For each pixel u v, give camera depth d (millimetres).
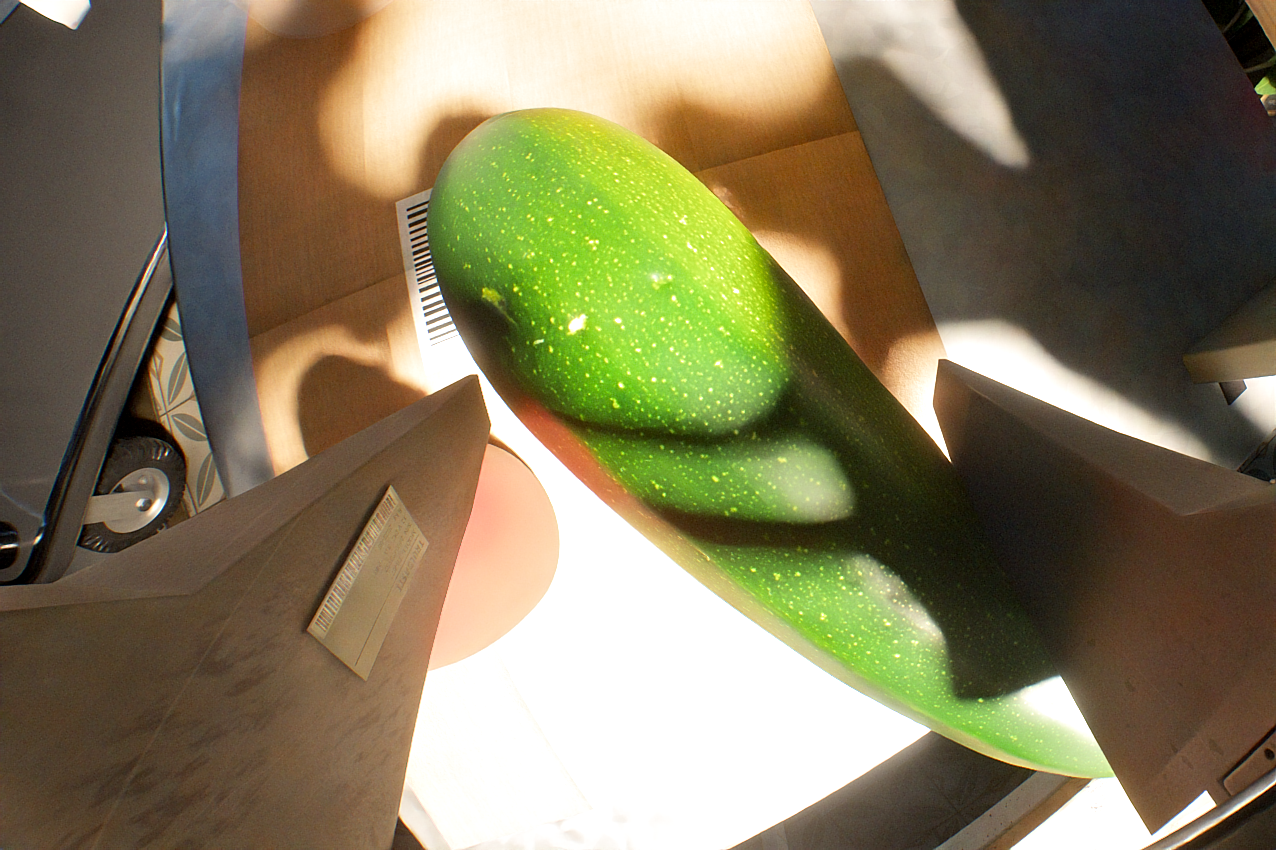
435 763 127
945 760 874
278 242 140
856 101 256
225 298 128
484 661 148
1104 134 309
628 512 72
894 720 205
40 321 238
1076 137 300
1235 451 301
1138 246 301
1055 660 73
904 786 835
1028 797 268
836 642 72
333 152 155
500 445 169
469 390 69
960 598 77
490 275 63
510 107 191
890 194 253
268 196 139
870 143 254
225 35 134
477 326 64
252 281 132
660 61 219
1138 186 310
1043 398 261
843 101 248
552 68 200
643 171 77
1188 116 341
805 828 753
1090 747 82
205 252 125
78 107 279
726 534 69
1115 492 61
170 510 413
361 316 154
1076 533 68
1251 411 312
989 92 285
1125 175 308
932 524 78
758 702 184
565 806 143
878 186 246
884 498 76
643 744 163
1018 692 77
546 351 63
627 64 214
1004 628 79
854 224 239
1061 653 71
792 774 184
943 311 251
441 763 128
